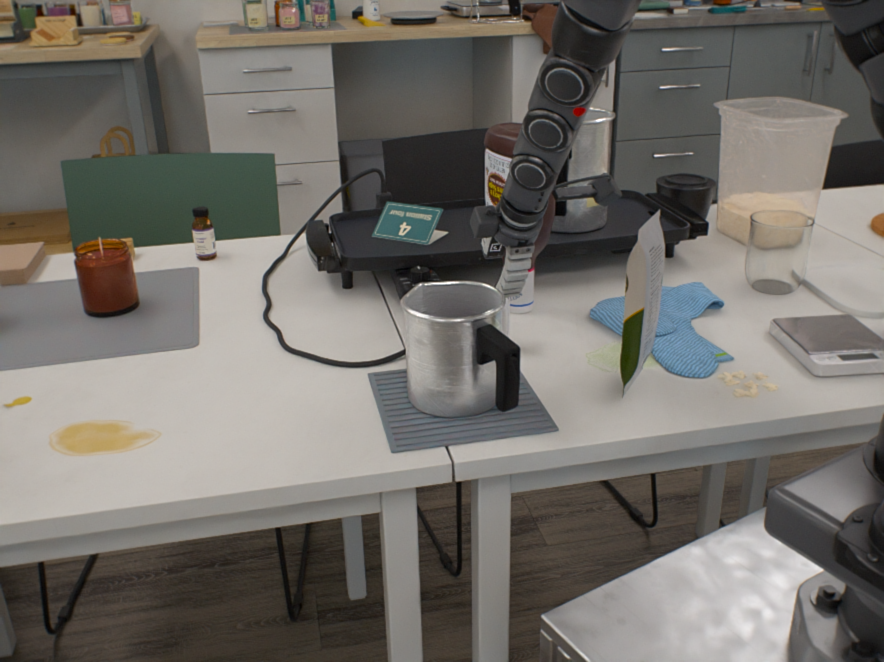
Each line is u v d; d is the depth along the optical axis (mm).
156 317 1163
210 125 3062
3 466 842
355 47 3638
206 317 1164
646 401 932
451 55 3734
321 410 929
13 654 1625
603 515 1975
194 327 1131
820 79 3483
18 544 811
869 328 1089
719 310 1150
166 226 1818
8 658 1616
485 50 3541
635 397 941
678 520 1952
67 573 1831
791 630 711
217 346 1080
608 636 724
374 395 950
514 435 870
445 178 1943
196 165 1788
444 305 948
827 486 594
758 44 3370
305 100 3097
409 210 1294
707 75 3377
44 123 3502
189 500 788
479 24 3125
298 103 3096
